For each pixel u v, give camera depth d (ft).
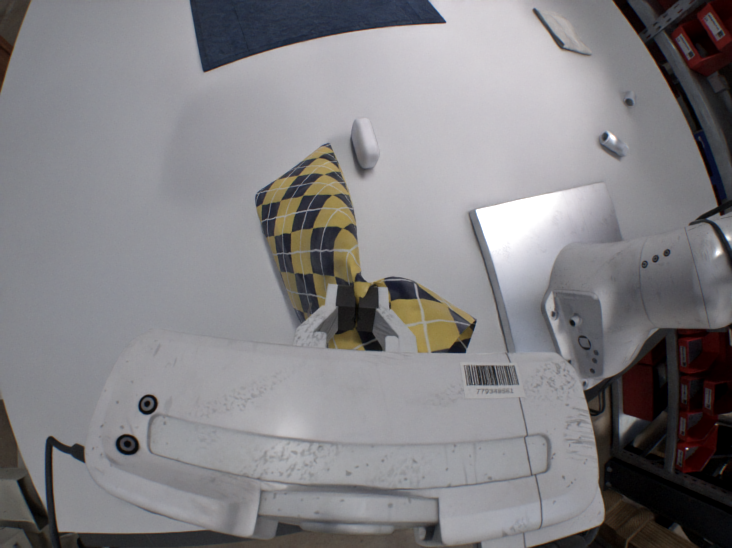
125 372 0.311
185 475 0.234
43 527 1.282
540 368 0.366
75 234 1.026
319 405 0.323
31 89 1.017
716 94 1.783
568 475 0.251
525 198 1.256
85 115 1.071
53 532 0.194
